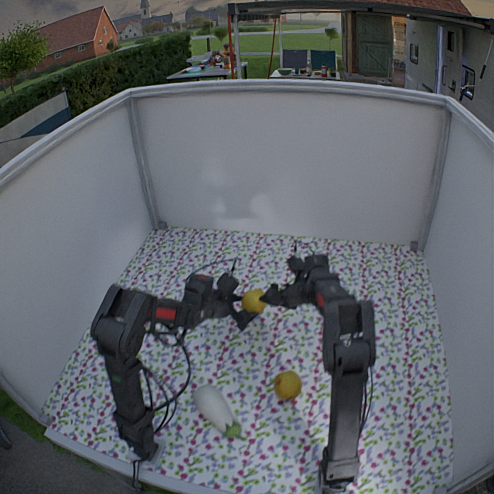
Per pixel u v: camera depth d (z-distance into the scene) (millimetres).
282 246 1358
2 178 644
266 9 2646
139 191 1364
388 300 1088
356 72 9111
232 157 1259
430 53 4136
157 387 887
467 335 744
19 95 2779
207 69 5357
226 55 5146
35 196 794
